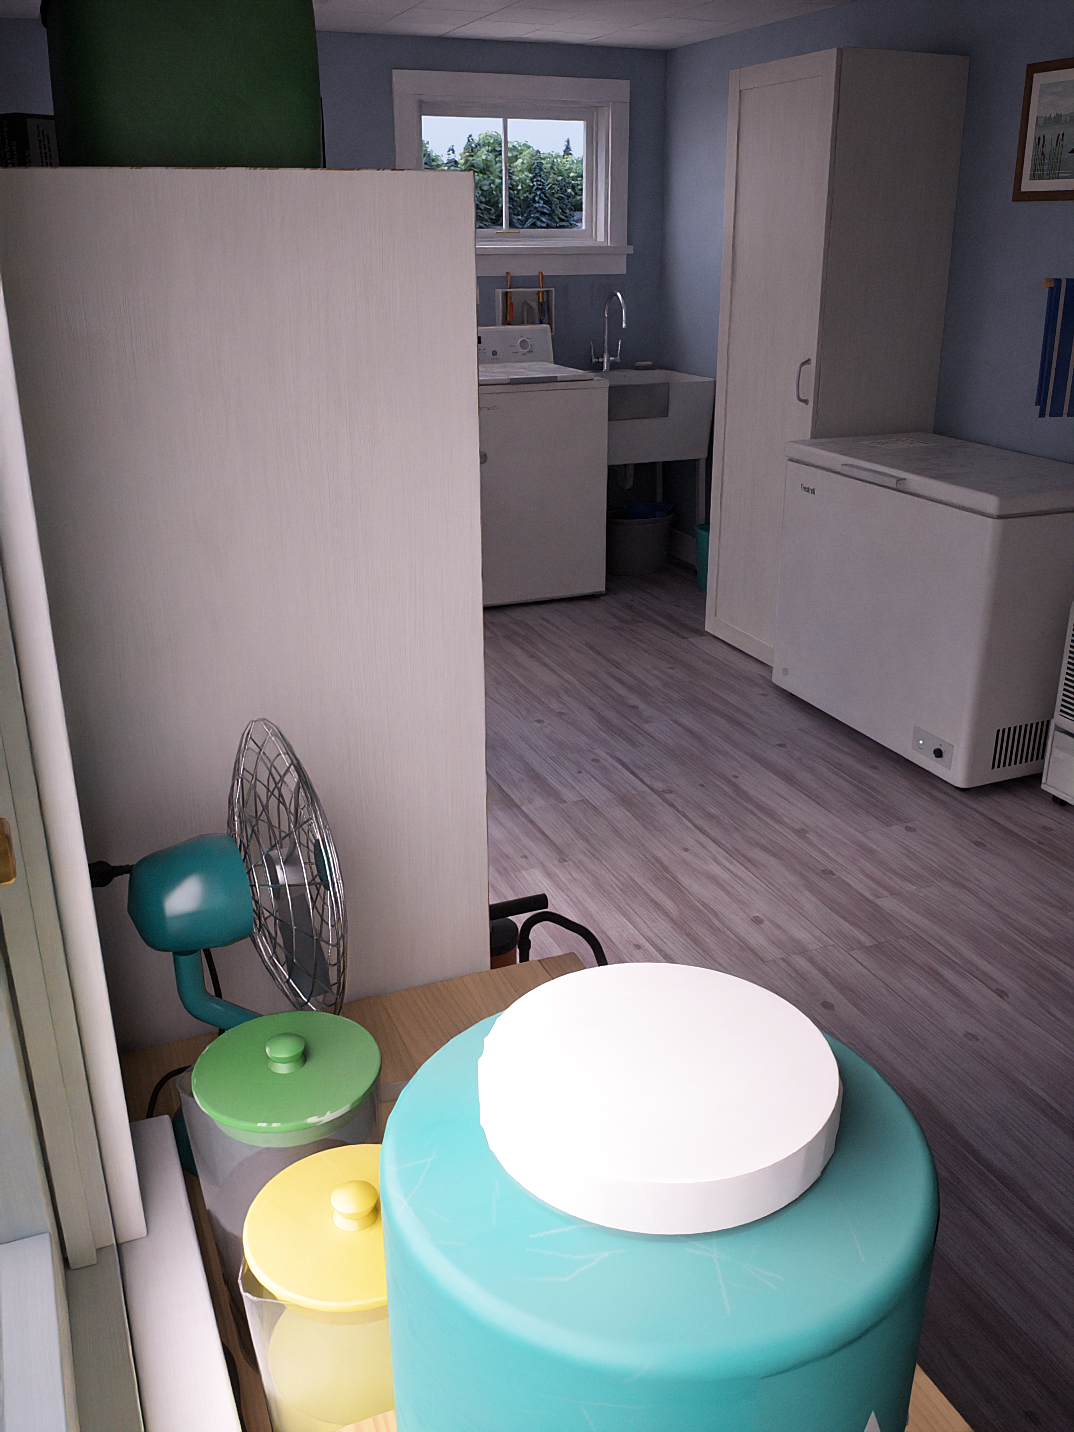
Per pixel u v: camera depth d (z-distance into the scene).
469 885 1.253
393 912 1.228
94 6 0.904
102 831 1.084
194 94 0.942
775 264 4.100
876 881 3.018
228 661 1.077
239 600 1.063
